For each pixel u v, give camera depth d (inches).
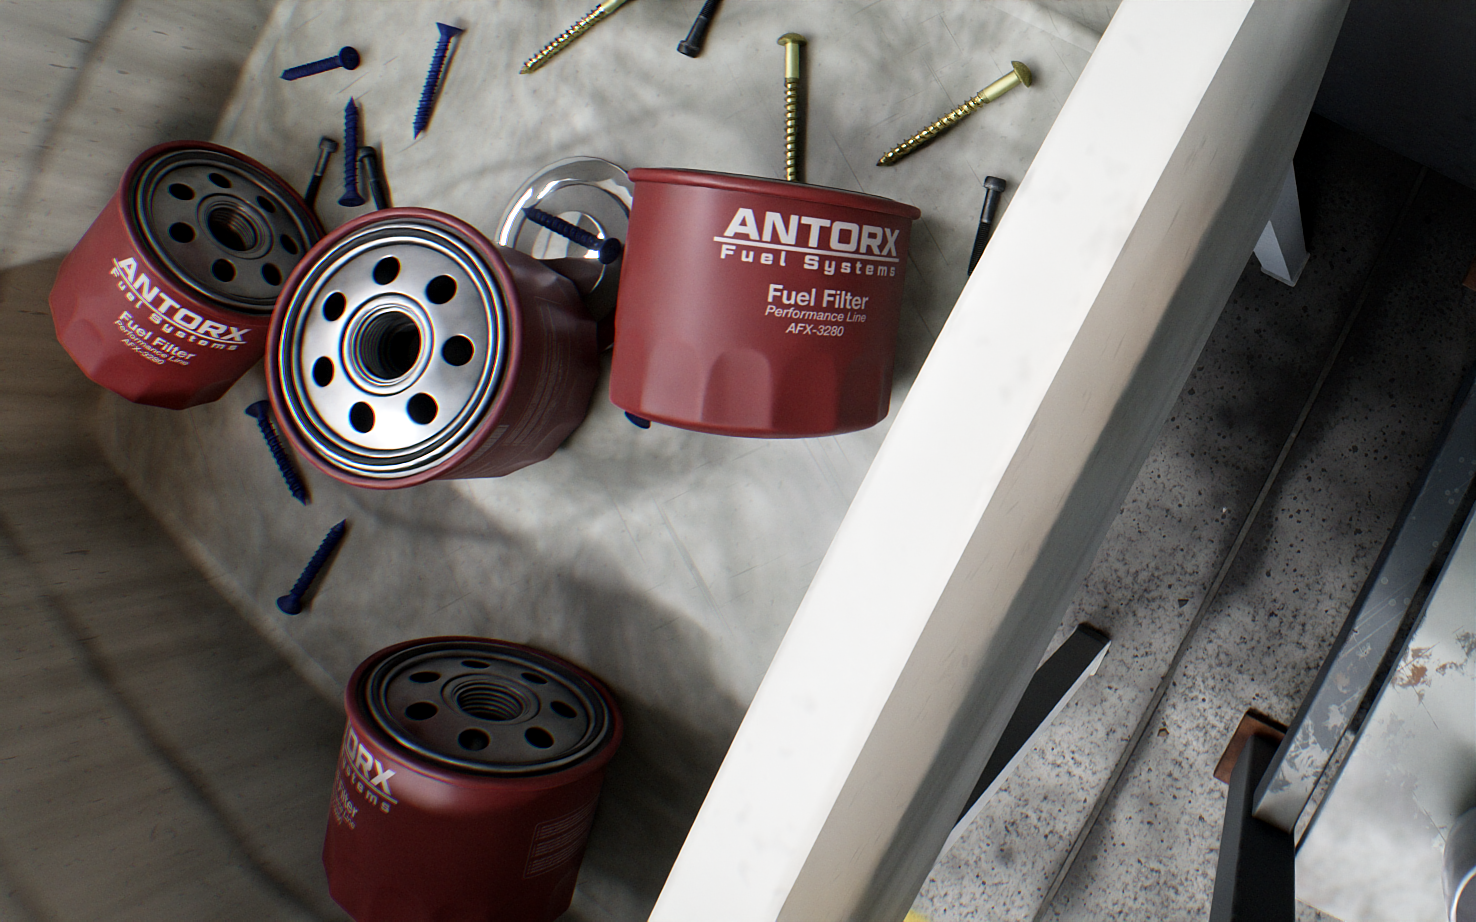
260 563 14.41
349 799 10.01
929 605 2.27
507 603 14.12
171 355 12.40
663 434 14.53
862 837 3.11
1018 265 2.39
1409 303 35.68
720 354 10.96
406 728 10.54
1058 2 14.71
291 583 14.32
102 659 11.12
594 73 15.76
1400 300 35.72
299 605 14.06
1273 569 34.16
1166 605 34.10
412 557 14.32
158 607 12.82
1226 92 2.90
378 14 16.30
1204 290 7.20
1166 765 33.01
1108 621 34.09
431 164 15.64
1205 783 32.82
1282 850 24.98
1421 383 35.12
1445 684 26.03
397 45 16.14
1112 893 32.18
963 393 2.34
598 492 14.40
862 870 3.67
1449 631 26.30
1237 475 34.85
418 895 9.85
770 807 2.17
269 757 11.91
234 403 15.01
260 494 14.65
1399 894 24.94
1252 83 3.46
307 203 15.49
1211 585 34.18
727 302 11.03
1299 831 32.33
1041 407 2.41
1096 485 6.18
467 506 14.45
